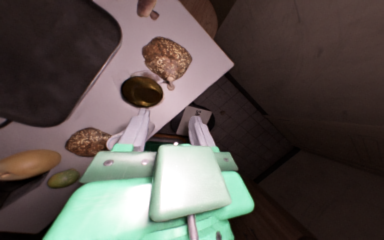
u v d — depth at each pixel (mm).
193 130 137
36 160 223
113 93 261
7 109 224
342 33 362
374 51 355
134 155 63
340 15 332
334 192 1086
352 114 601
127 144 76
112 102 267
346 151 949
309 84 593
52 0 189
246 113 1230
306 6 356
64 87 233
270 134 1440
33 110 234
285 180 1425
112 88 257
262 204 1098
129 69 252
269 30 478
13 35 192
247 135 1349
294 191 1286
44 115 241
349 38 362
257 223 1014
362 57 384
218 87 1047
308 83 592
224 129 1234
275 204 1155
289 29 434
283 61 565
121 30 211
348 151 932
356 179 1058
